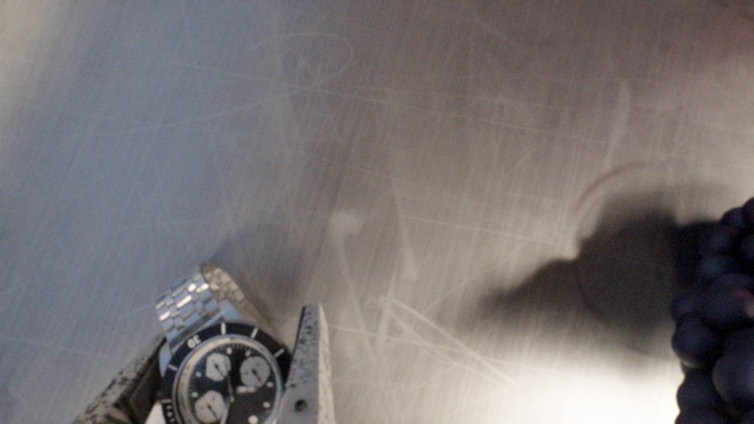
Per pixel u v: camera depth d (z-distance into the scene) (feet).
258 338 0.427
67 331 0.577
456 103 0.614
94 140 0.617
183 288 0.476
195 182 0.605
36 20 0.647
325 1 0.642
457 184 0.597
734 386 0.327
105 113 0.623
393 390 0.558
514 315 0.569
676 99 0.609
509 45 0.626
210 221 0.596
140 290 0.583
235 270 0.585
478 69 0.621
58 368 0.570
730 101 0.607
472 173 0.599
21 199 0.606
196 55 0.633
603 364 0.557
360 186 0.599
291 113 0.617
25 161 0.614
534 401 0.552
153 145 0.614
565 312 0.568
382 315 0.572
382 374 0.561
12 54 0.639
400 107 0.615
